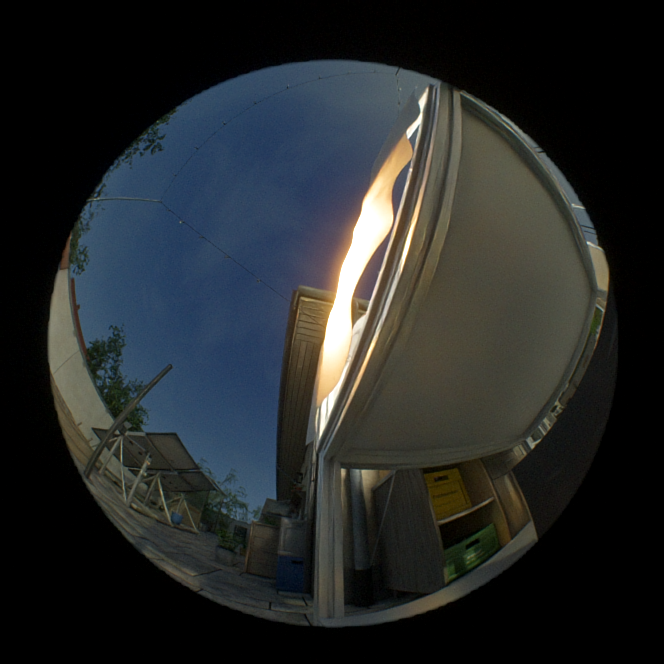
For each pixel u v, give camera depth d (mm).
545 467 72
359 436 433
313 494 919
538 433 1783
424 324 298
